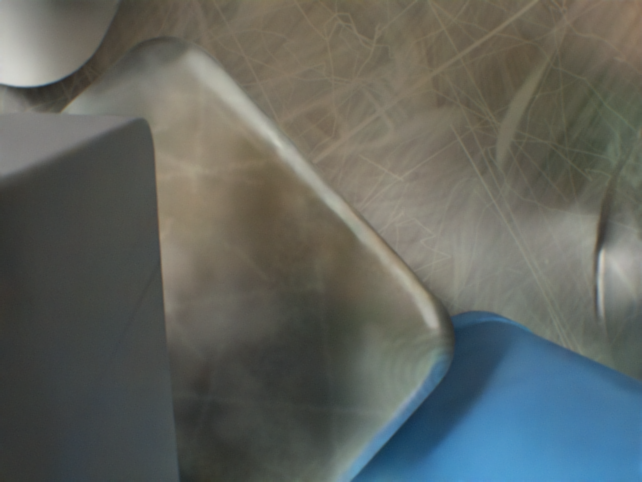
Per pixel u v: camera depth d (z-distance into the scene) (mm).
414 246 193
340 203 106
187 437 100
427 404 152
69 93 172
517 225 200
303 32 186
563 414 125
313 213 104
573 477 108
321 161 187
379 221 191
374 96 190
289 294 103
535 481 114
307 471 104
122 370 62
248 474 102
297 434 103
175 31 178
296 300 103
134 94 98
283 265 103
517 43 201
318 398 104
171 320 99
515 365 152
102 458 58
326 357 104
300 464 103
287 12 185
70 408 50
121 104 98
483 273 198
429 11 194
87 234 52
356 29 189
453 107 196
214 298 101
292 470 103
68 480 51
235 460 101
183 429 99
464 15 197
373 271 106
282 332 103
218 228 101
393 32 192
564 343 204
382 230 191
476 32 198
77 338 51
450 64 196
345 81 188
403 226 192
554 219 203
